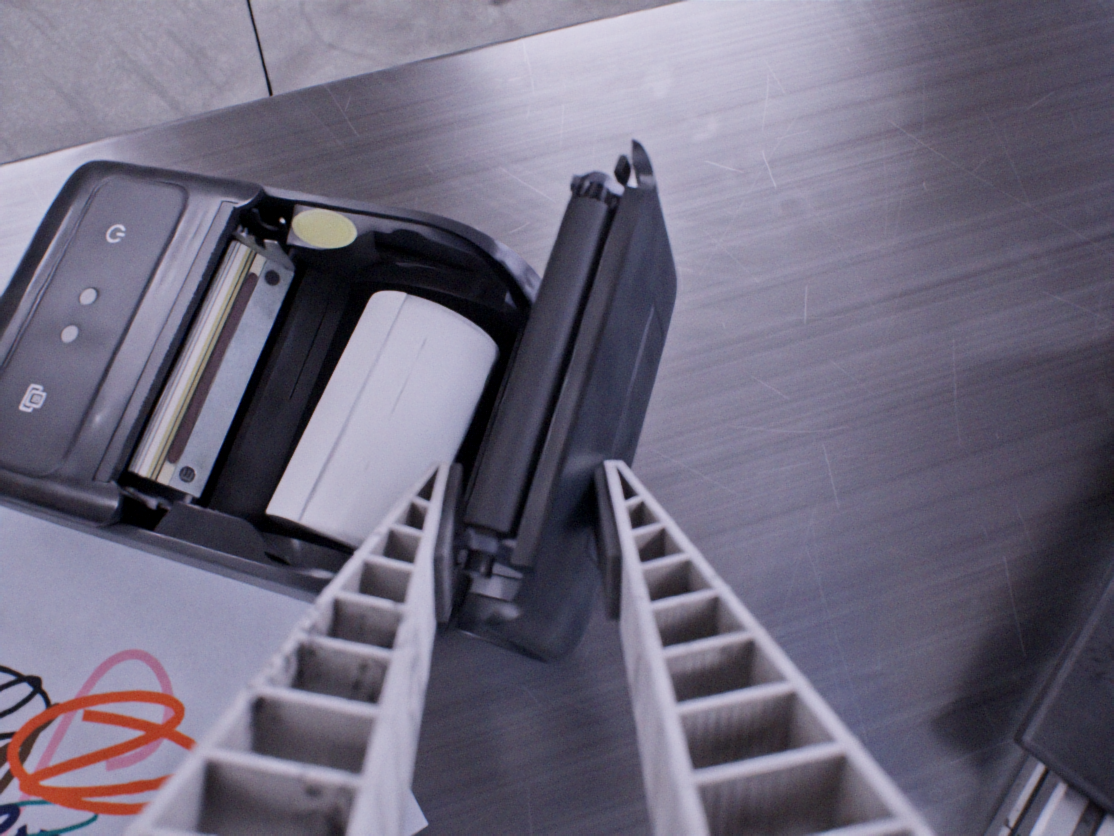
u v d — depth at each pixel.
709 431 0.240
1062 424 0.243
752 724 0.092
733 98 0.272
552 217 0.257
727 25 0.280
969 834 0.211
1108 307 0.253
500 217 0.257
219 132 0.264
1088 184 0.266
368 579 0.120
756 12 0.282
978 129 0.271
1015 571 0.230
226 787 0.082
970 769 0.215
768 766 0.081
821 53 0.278
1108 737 0.193
